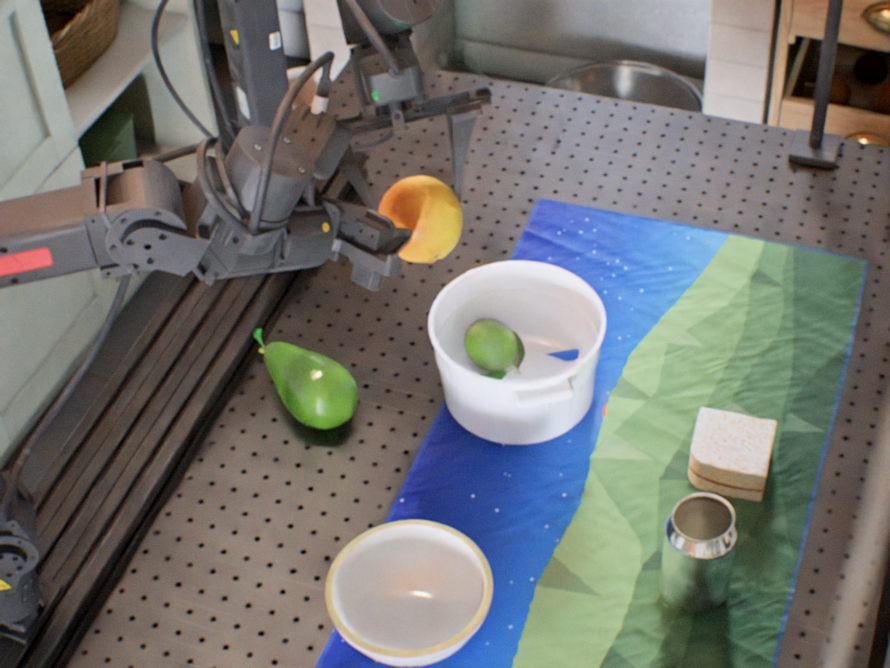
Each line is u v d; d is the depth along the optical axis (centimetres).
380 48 107.8
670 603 130.1
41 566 134.3
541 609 131.9
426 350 157.4
